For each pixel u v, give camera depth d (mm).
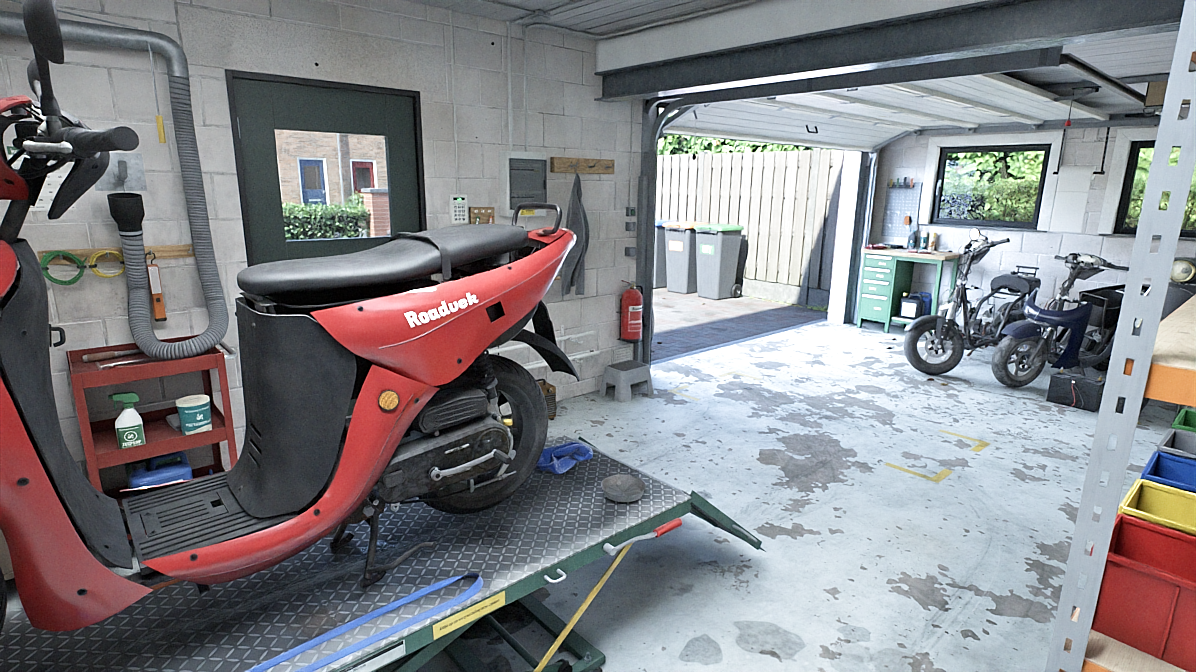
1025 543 2821
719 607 2363
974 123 5911
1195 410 1505
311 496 1388
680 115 4462
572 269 4226
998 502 3188
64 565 1095
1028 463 3649
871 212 7275
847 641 2196
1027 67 2844
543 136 4082
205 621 1454
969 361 5794
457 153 3696
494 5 3321
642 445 3819
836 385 5033
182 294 2909
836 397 4745
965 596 2448
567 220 4240
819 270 8136
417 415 1549
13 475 1016
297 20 3018
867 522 2979
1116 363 773
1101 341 5169
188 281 2916
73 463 1328
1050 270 6067
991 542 2825
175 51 2618
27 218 2512
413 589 1579
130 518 1362
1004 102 4506
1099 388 4458
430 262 1499
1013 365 5683
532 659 1947
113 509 1379
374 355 1415
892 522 2982
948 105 4711
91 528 1175
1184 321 990
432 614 1487
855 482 3381
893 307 6841
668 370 5372
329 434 1394
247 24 2886
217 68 2841
